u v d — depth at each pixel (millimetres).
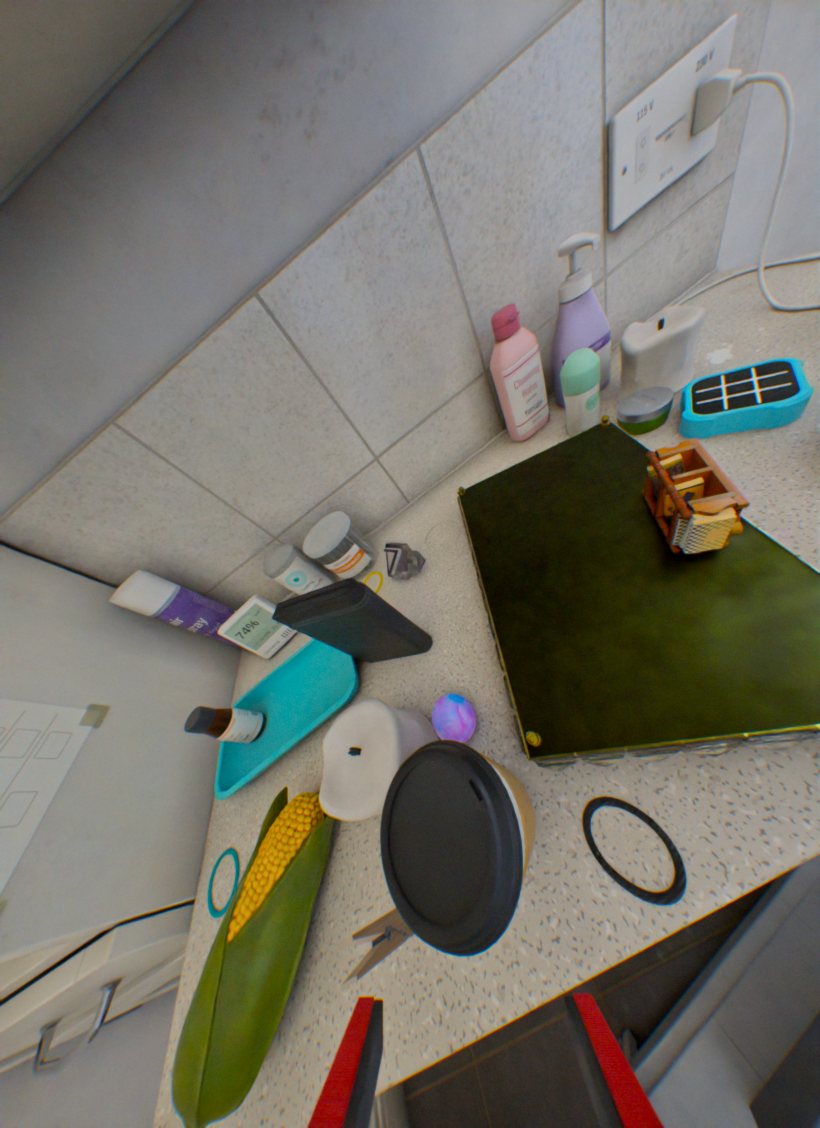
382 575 392
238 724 303
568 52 246
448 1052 140
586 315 324
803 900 449
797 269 334
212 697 383
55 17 146
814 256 327
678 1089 415
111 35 166
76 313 238
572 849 158
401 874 110
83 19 153
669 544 196
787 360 245
